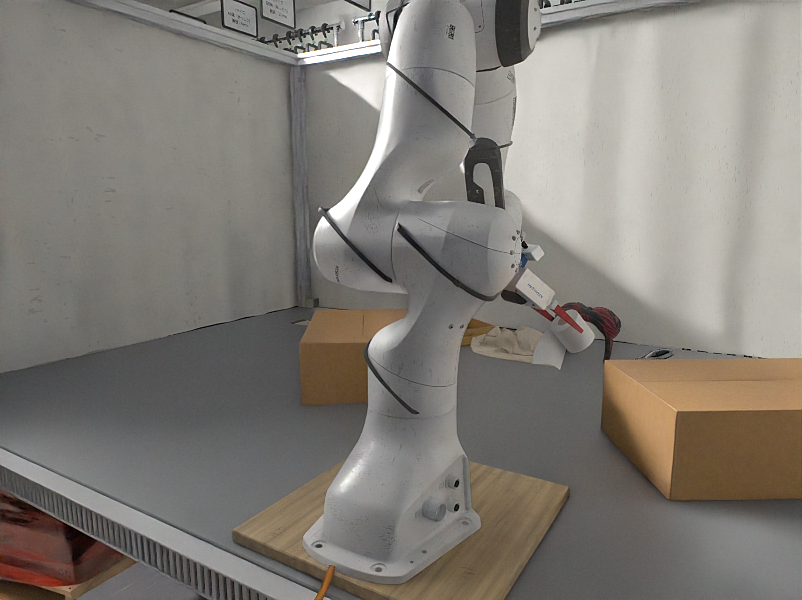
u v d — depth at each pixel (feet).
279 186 6.957
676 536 2.251
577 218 5.482
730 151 4.751
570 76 5.348
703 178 4.896
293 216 7.250
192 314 6.024
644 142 5.090
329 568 1.906
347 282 2.222
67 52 4.738
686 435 2.468
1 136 4.360
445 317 2.039
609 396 3.189
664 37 4.889
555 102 5.460
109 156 5.093
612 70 5.162
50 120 4.639
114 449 3.072
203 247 6.097
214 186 6.130
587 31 5.210
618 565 2.072
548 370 4.509
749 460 2.494
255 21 9.250
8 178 4.427
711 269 4.956
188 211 5.890
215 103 6.038
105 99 5.021
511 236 1.964
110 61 5.042
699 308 5.061
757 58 4.578
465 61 2.112
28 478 2.772
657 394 2.655
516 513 2.325
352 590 1.914
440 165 2.148
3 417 3.543
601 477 2.740
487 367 4.598
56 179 4.714
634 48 5.043
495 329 5.300
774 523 2.341
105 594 5.162
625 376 2.972
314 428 3.353
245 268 6.635
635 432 2.854
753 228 4.776
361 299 7.066
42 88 4.567
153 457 2.973
